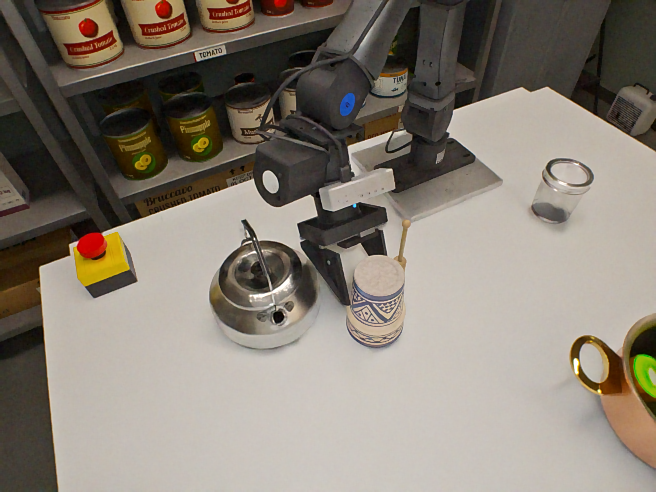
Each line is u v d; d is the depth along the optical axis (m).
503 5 1.573
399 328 0.559
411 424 0.499
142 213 1.428
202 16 1.153
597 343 0.477
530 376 0.532
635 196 0.738
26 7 1.188
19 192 1.249
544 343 0.561
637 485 0.447
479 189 0.742
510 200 0.741
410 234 0.696
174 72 1.511
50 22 0.975
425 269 0.648
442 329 0.580
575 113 0.912
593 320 0.581
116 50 1.078
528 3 1.550
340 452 0.482
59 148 1.115
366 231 0.539
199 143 1.350
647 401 0.487
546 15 1.637
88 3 0.969
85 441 0.497
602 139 0.849
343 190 0.467
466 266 0.649
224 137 1.495
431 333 0.577
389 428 0.497
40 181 1.373
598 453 0.470
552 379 0.528
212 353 0.568
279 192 0.465
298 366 0.552
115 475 0.471
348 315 0.553
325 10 1.258
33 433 1.386
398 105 1.600
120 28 1.229
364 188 0.480
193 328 0.594
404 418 0.504
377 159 0.805
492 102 0.954
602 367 0.536
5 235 1.216
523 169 0.794
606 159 0.807
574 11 1.697
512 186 0.764
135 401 0.527
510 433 0.488
